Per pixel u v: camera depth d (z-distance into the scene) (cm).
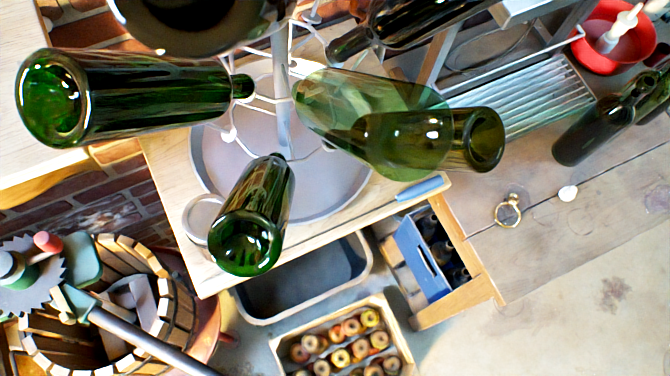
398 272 180.9
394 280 191.8
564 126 120.8
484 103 121.3
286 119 83.2
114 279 143.7
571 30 117.9
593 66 124.0
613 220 112.8
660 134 121.6
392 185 91.6
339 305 187.3
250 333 181.9
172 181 89.4
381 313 182.8
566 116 120.3
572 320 190.4
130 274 146.2
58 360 110.2
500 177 115.0
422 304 177.3
